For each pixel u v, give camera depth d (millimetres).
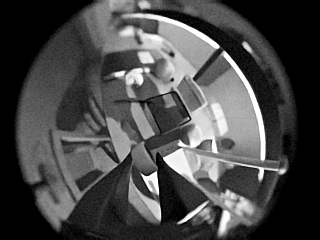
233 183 141
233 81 147
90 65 954
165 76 172
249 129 145
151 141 176
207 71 151
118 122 165
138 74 144
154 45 264
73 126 581
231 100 192
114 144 155
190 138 143
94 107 899
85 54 739
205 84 247
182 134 159
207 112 239
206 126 225
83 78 836
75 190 101
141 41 215
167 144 183
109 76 163
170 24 164
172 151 156
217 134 227
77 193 101
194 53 223
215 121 222
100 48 1089
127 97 179
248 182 92
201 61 223
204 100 139
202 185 145
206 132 221
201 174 193
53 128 272
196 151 118
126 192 50
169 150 173
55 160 81
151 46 255
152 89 200
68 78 444
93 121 870
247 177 110
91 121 861
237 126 200
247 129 154
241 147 193
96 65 992
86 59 839
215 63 113
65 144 398
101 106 931
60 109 375
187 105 180
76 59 497
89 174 588
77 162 488
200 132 148
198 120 219
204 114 232
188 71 263
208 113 239
